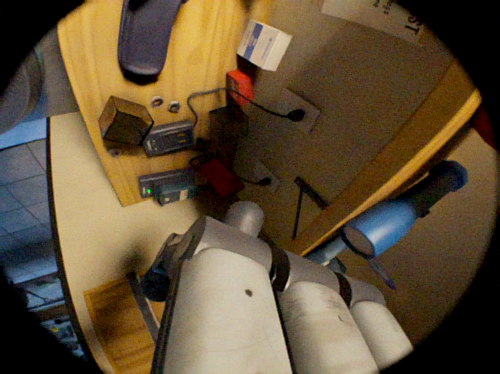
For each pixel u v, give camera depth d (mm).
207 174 744
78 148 965
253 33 438
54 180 823
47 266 2162
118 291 582
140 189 677
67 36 305
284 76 493
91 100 420
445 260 320
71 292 570
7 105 699
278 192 672
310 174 533
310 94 452
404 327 420
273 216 745
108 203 799
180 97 520
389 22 273
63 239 673
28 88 708
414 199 198
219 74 520
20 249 1740
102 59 369
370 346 58
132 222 764
